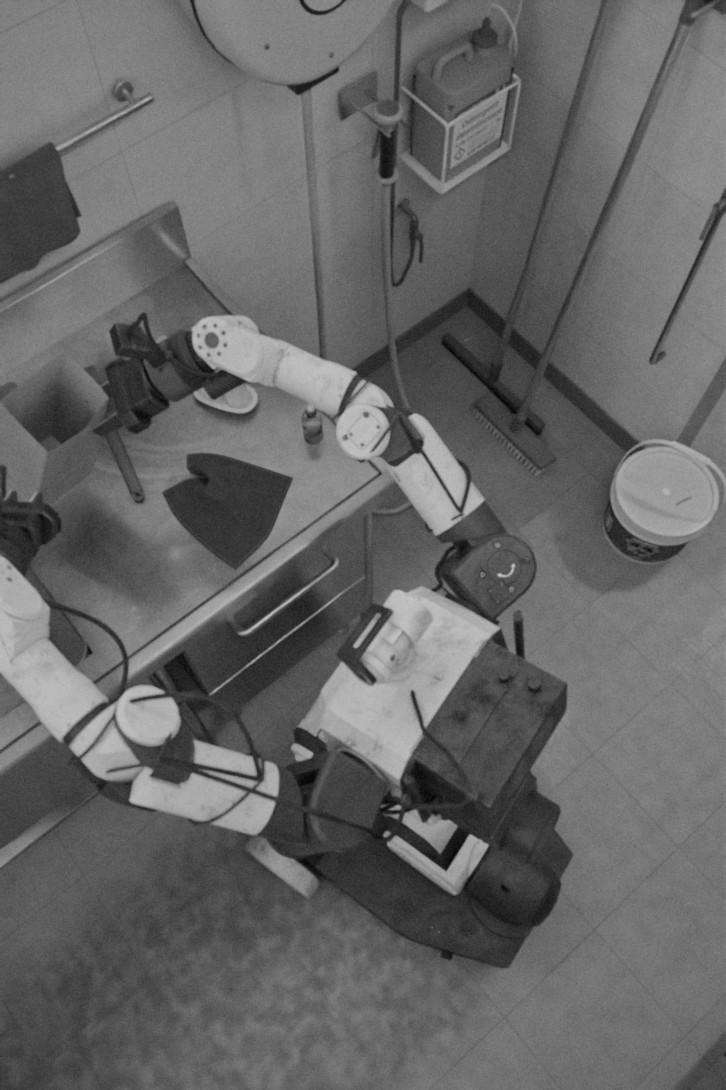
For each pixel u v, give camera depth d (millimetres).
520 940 2092
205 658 1893
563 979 2213
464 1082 2126
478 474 2787
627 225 2244
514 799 1503
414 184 2379
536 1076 2129
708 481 2519
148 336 1309
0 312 1743
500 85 2048
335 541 1900
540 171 2380
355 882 2146
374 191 2288
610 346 2576
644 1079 2124
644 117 1895
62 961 2240
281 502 1737
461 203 2592
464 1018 2181
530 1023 2175
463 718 1221
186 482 1754
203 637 1804
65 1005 2200
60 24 1448
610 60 1987
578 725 2466
